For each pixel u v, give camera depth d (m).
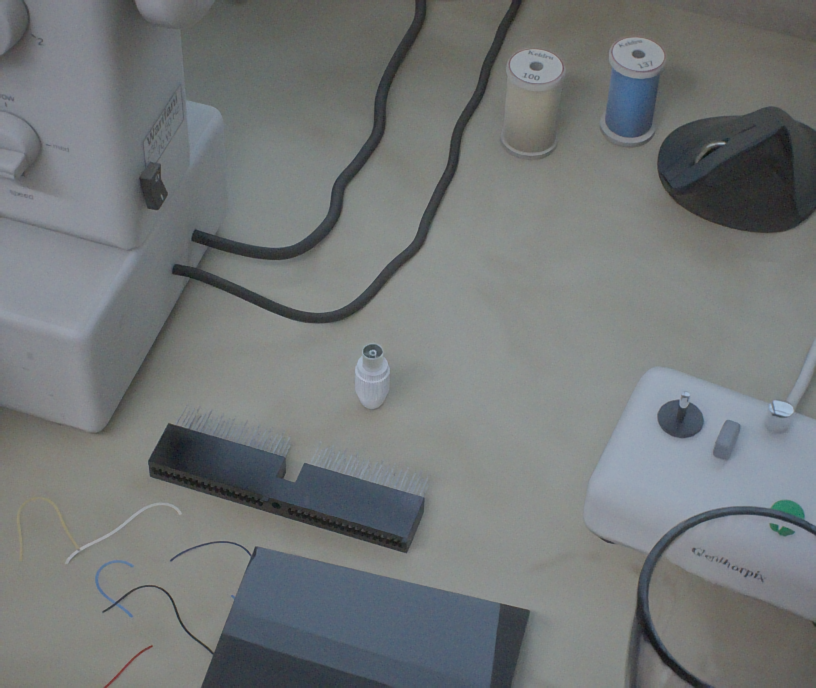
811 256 0.985
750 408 0.858
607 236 0.991
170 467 0.870
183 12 0.764
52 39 0.764
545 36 1.100
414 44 1.093
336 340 0.940
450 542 0.860
